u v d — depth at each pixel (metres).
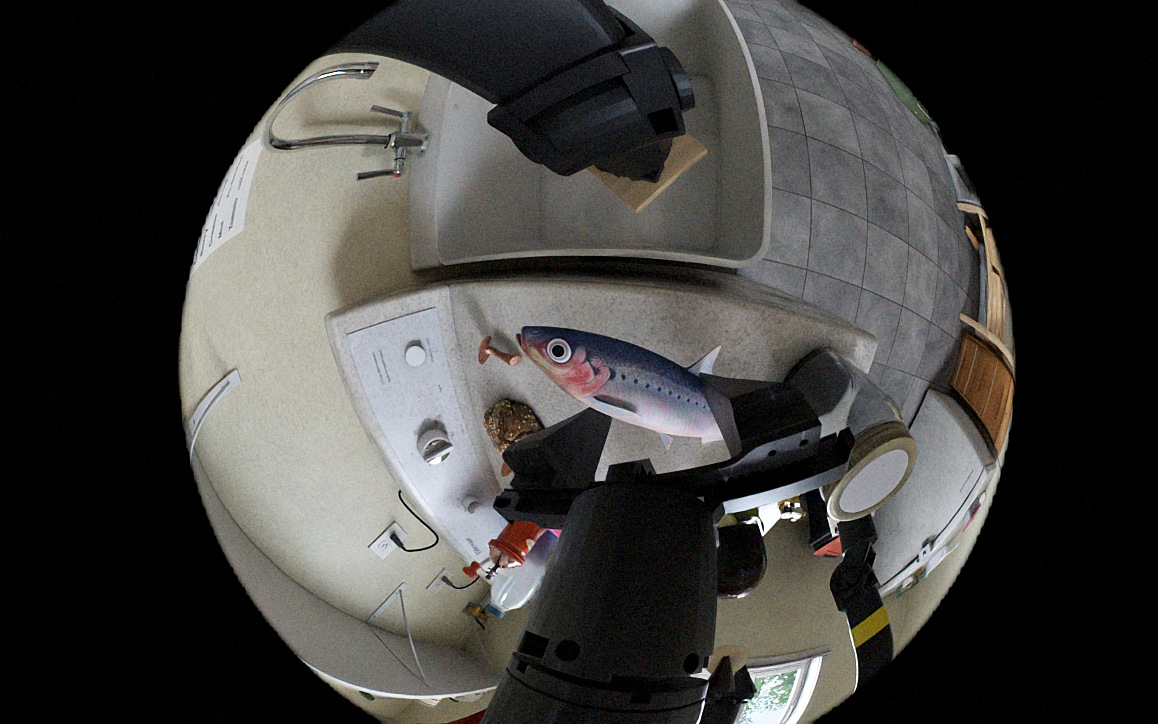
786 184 0.637
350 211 0.227
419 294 0.273
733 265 0.207
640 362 0.137
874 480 0.069
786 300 0.248
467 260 0.327
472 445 0.412
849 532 0.160
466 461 0.405
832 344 0.157
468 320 0.312
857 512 0.079
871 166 0.344
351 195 0.214
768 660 0.353
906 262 0.441
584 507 0.071
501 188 0.418
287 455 0.168
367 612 0.211
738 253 0.254
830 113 0.313
